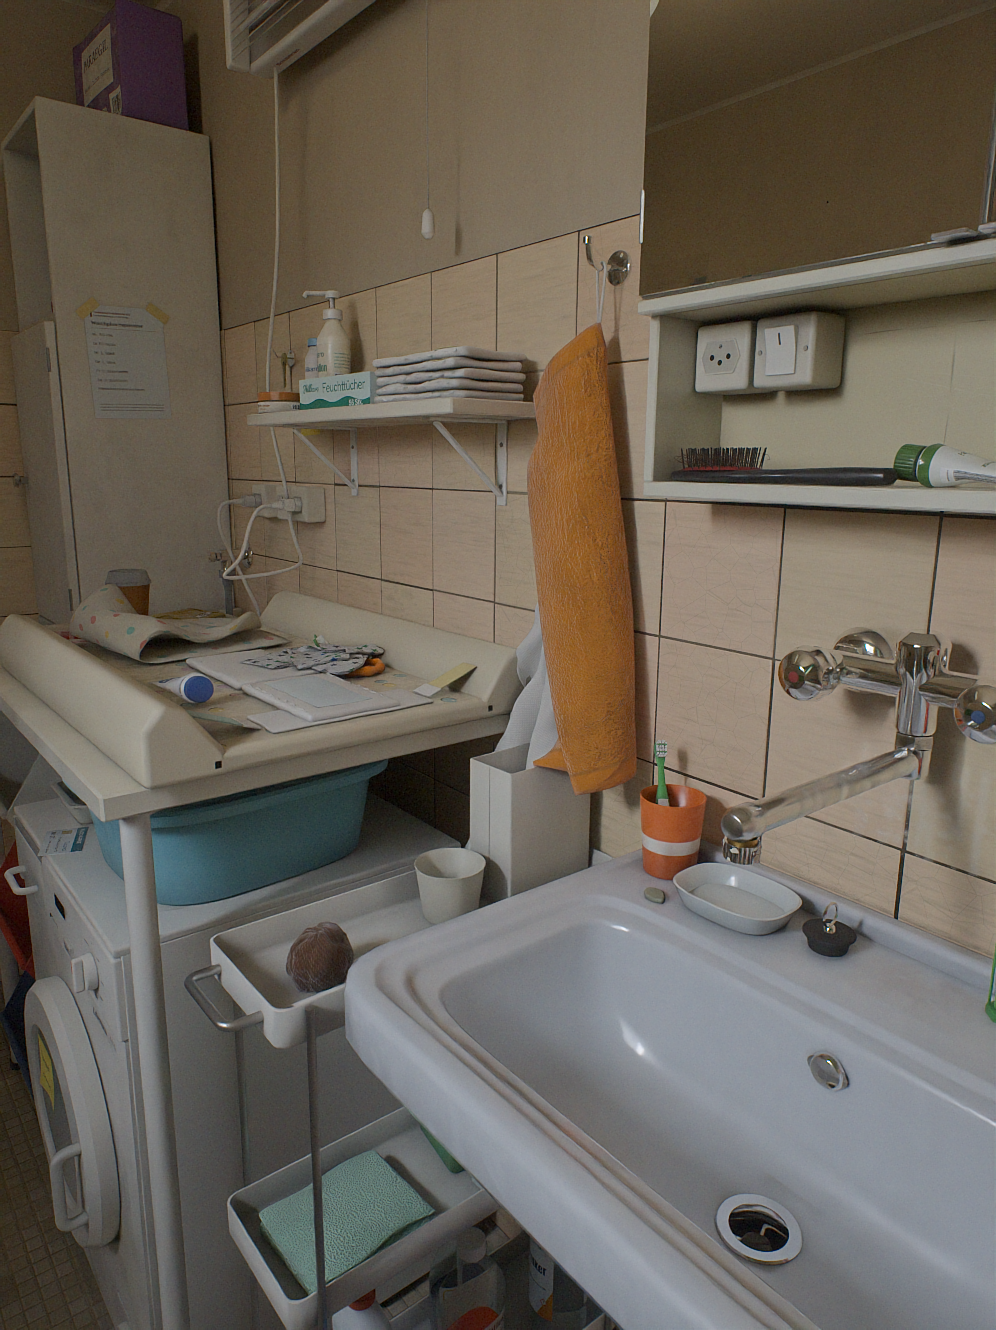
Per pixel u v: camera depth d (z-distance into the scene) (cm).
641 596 103.8
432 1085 64.3
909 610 79.0
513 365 109.3
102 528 179.0
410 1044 67.2
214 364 187.2
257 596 189.7
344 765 102.3
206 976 88.3
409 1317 119.5
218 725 99.6
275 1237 95.4
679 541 98.4
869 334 78.1
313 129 149.2
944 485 70.2
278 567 179.7
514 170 112.4
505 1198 58.6
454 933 83.5
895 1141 67.4
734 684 94.9
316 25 131.1
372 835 126.5
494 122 114.2
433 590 137.5
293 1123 115.0
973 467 66.9
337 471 148.5
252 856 107.9
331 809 114.0
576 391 99.8
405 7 125.6
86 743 101.8
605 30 98.3
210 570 194.2
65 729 107.0
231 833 105.0
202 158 178.8
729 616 94.4
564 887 92.2
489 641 127.8
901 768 72.7
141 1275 107.5
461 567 130.8
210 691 106.7
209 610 192.7
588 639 100.4
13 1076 180.2
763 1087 76.3
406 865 119.3
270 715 102.3
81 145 165.4
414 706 107.9
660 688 103.3
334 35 140.7
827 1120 71.7
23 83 185.6
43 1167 157.1
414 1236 94.3
